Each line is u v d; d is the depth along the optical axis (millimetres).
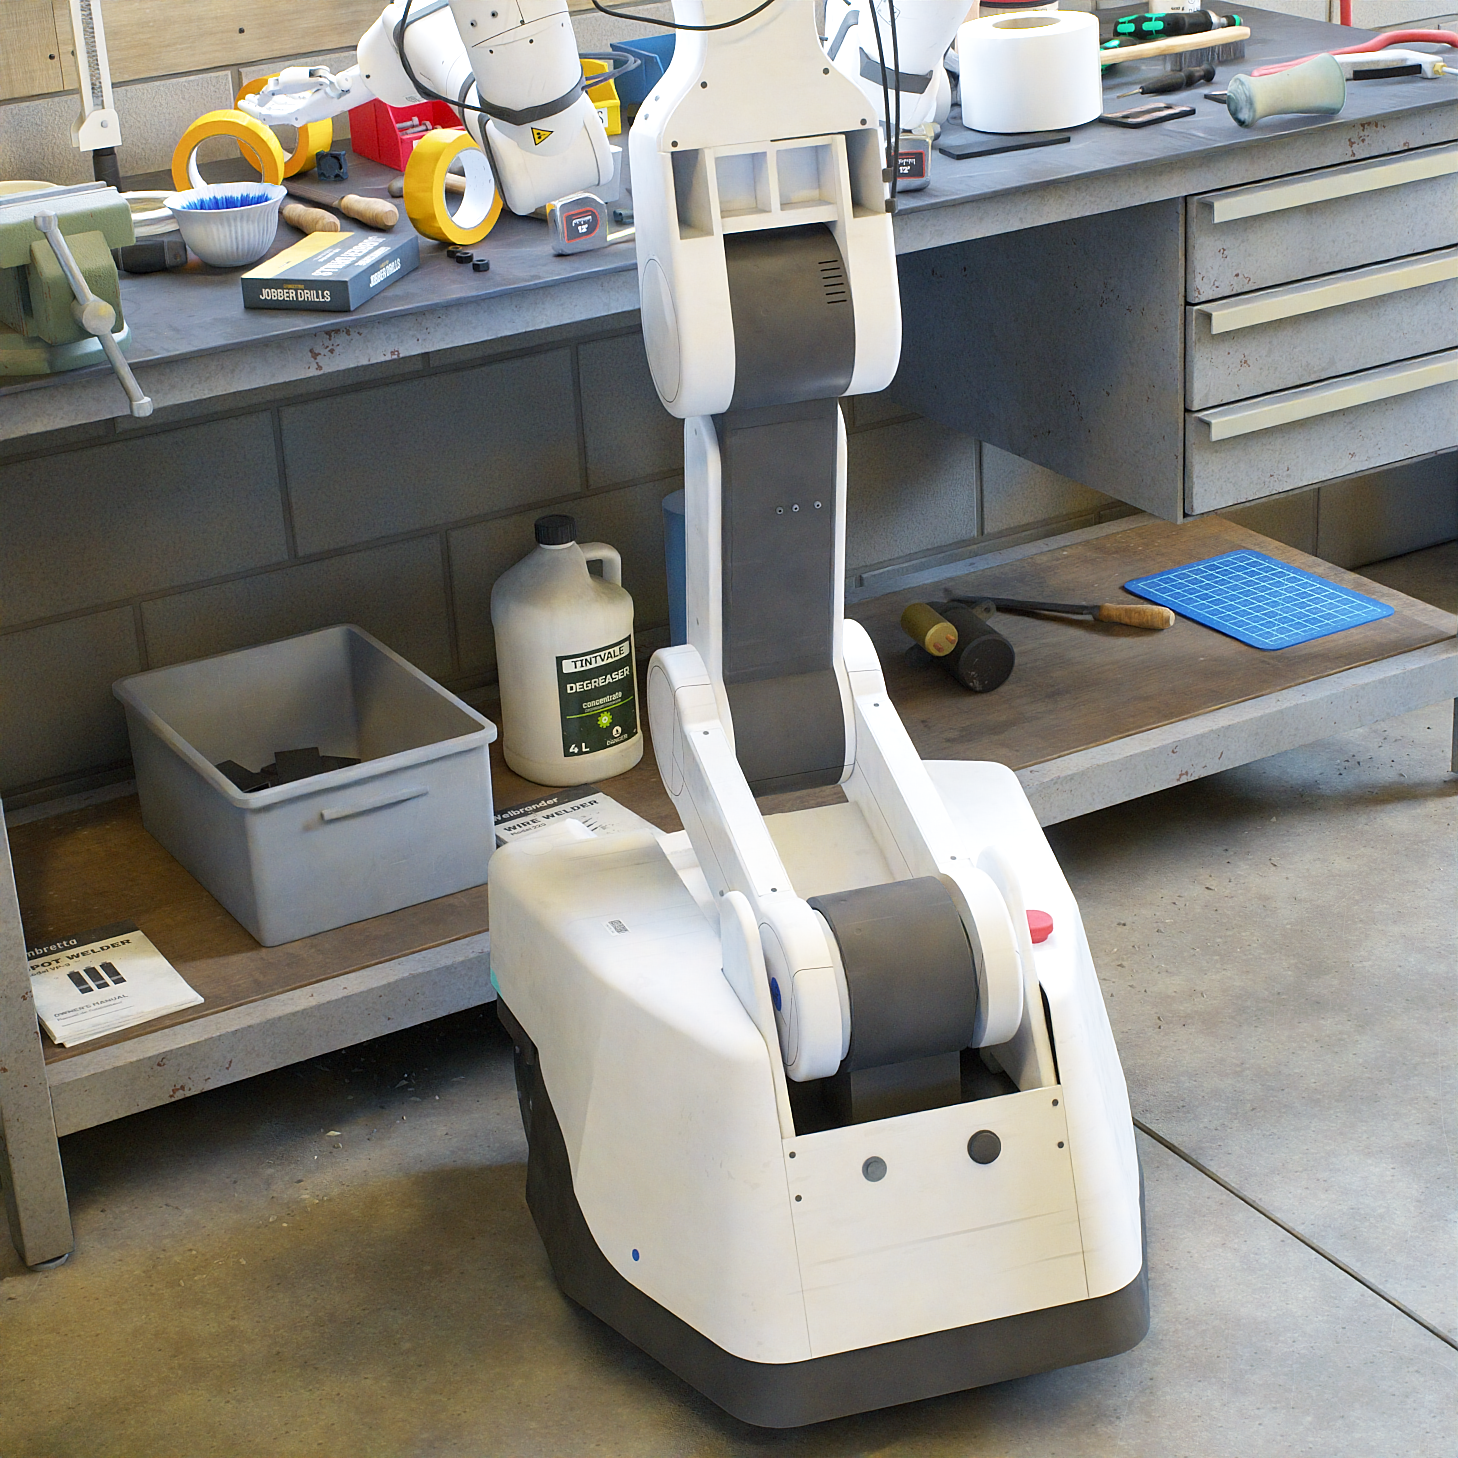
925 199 3086
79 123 3250
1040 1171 2629
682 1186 2637
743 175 2628
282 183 3278
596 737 3481
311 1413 2752
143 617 3583
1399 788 3843
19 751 3557
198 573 3600
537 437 3773
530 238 3026
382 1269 2961
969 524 4162
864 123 2595
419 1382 2786
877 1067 2621
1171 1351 2768
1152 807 3830
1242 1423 2664
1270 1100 3162
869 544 4087
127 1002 3048
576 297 2941
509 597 3441
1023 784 3441
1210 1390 2711
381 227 3076
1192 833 3755
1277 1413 2675
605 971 2713
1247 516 4416
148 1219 3068
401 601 3751
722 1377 2622
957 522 4151
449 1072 3309
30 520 3472
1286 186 3318
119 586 3554
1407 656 3724
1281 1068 3221
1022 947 2636
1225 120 3343
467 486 3745
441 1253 2982
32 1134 2930
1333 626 3815
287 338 2765
